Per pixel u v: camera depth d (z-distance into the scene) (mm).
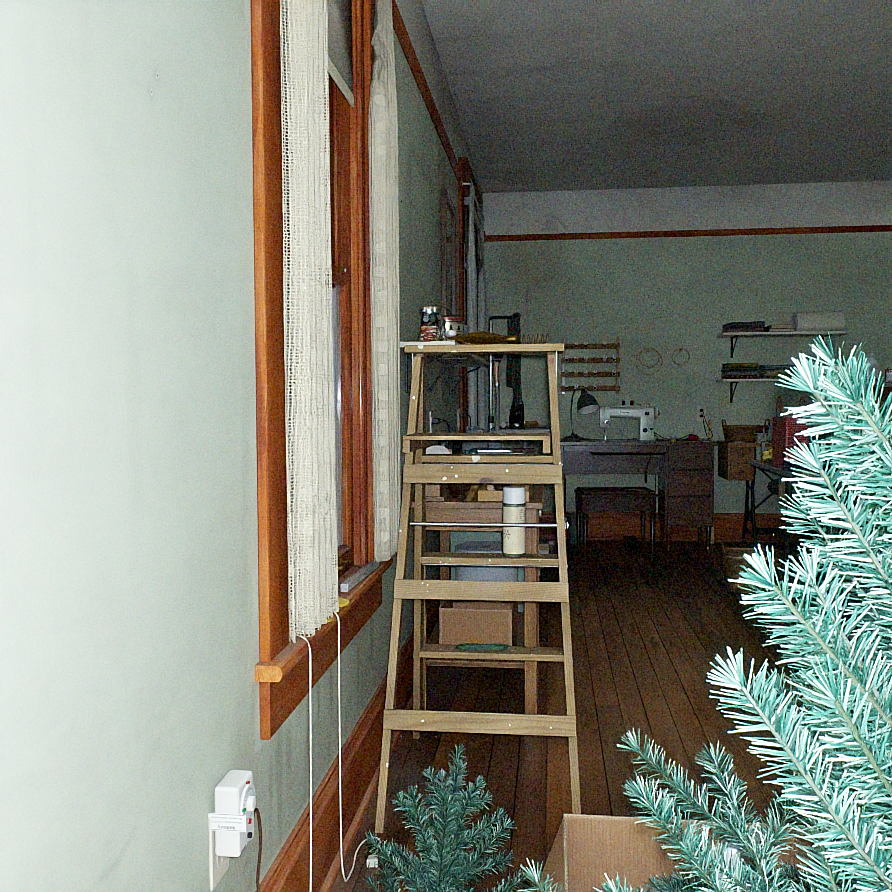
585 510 5757
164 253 1164
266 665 1519
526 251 6676
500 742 2728
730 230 6474
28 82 860
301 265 1558
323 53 1654
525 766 2548
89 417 975
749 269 6494
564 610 2198
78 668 952
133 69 1077
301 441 1630
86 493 968
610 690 3212
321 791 1926
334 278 2254
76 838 948
